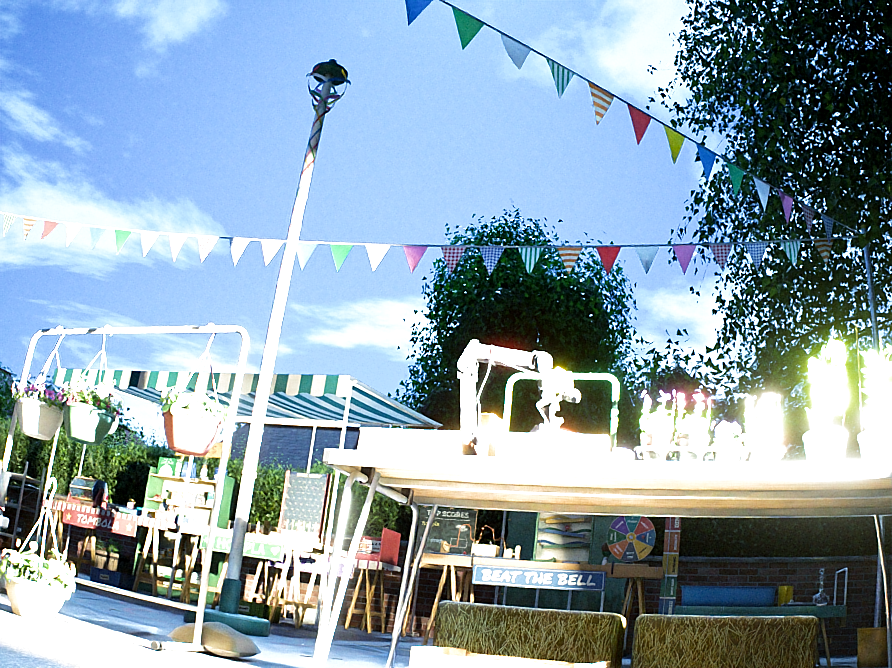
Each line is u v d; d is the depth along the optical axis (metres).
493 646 3.550
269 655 3.005
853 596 7.179
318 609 6.113
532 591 7.896
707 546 8.317
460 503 2.769
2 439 12.290
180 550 7.285
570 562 5.670
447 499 2.789
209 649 2.533
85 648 1.918
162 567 8.834
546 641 3.470
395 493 2.543
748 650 3.138
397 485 2.494
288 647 3.675
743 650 3.143
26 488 11.226
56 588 2.298
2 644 1.544
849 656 6.547
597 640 3.393
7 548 10.910
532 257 5.813
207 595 8.242
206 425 2.762
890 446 1.797
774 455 1.888
